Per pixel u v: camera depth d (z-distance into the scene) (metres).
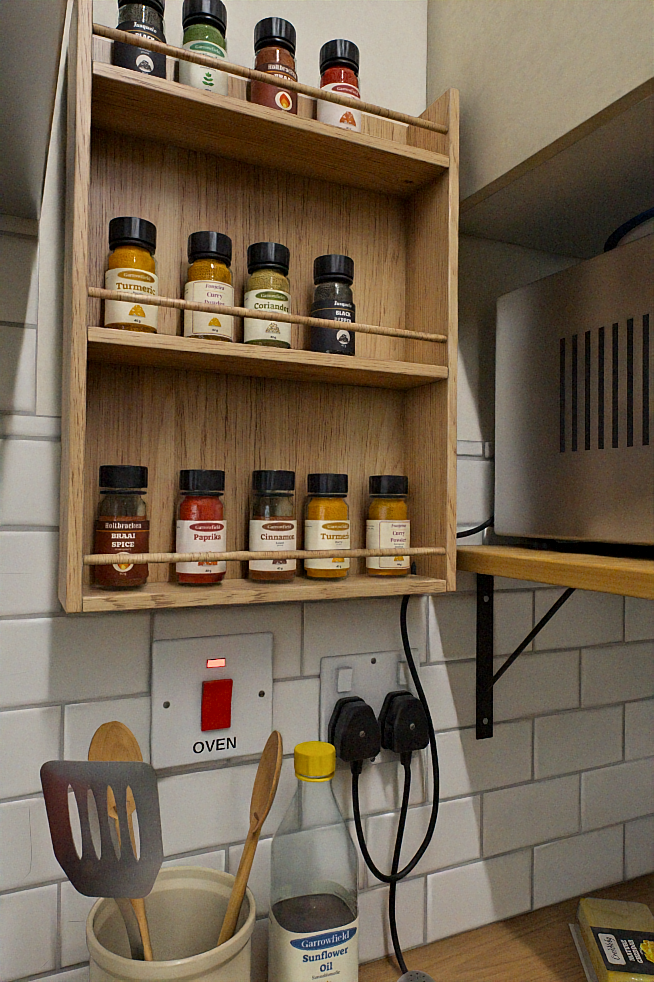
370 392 0.724
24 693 0.583
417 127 0.728
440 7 0.749
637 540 0.586
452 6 0.729
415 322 0.724
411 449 0.726
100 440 0.607
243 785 0.665
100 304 0.608
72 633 0.600
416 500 0.716
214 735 0.642
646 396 0.580
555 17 0.589
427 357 0.702
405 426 0.738
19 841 0.580
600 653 0.867
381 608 0.732
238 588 0.584
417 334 0.656
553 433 0.679
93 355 0.578
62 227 0.607
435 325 0.690
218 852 0.654
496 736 0.795
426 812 0.753
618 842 0.875
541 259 0.843
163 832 0.631
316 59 0.716
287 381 0.684
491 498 0.798
